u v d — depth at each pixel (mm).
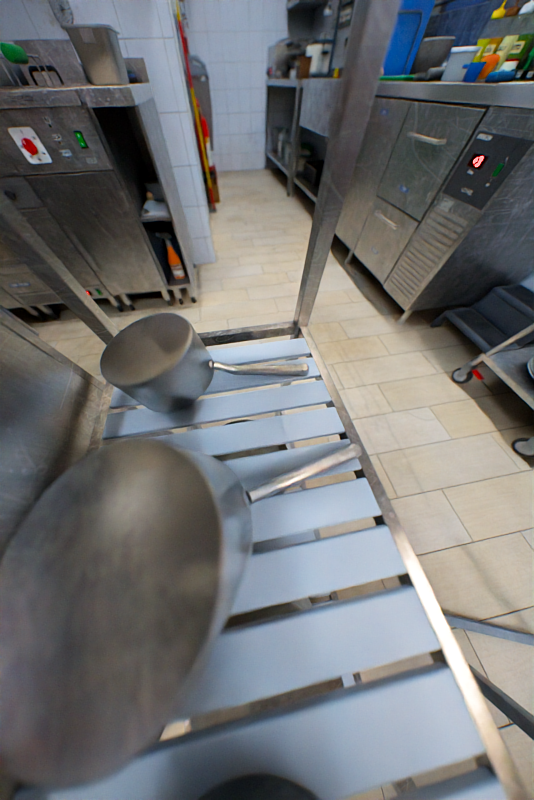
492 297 1113
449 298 1137
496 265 989
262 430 303
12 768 97
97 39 616
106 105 686
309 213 2415
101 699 103
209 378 317
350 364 1156
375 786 151
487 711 167
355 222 1449
